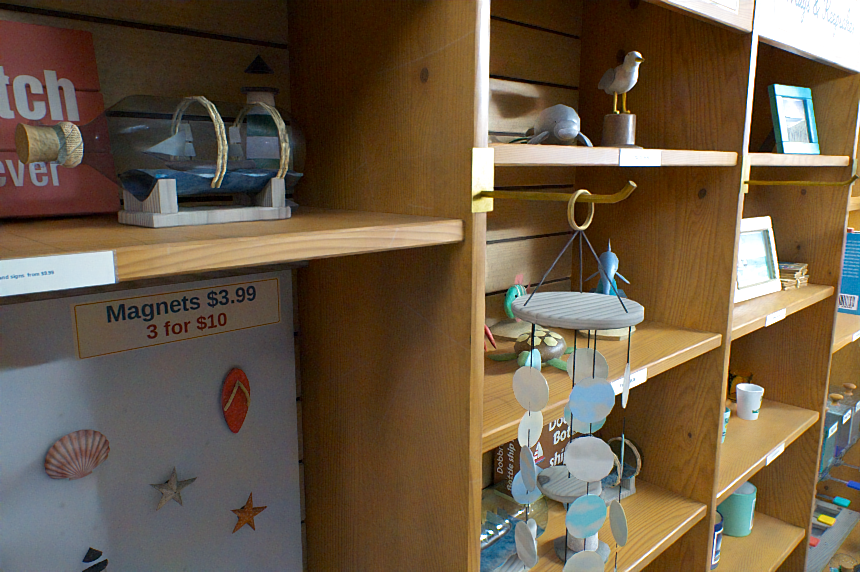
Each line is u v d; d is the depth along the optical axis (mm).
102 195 517
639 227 974
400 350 591
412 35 529
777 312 1045
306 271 691
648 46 929
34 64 493
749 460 1090
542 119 728
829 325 1274
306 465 742
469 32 485
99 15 538
